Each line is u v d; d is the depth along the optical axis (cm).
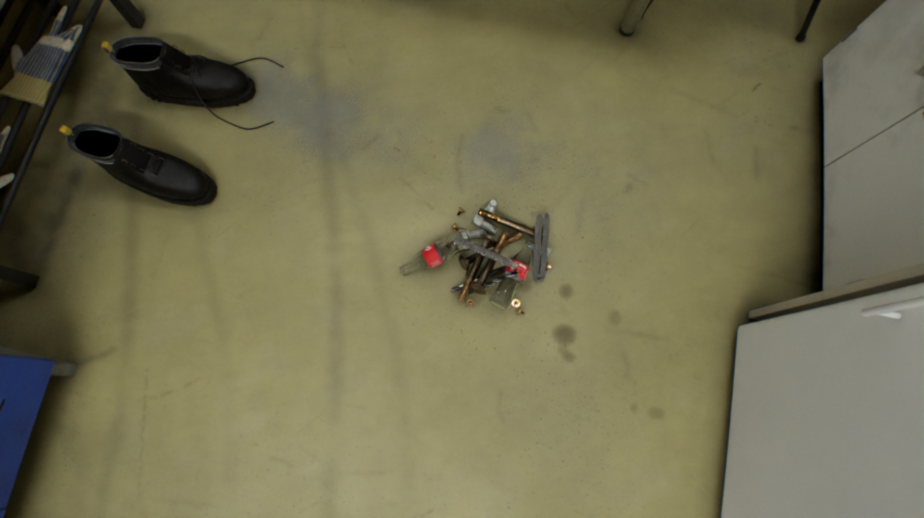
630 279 122.6
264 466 110.6
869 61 111.5
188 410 113.1
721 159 131.0
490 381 116.1
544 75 136.0
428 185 127.6
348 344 117.6
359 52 136.7
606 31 139.9
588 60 137.5
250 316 118.7
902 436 66.0
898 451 66.1
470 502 109.6
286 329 118.1
